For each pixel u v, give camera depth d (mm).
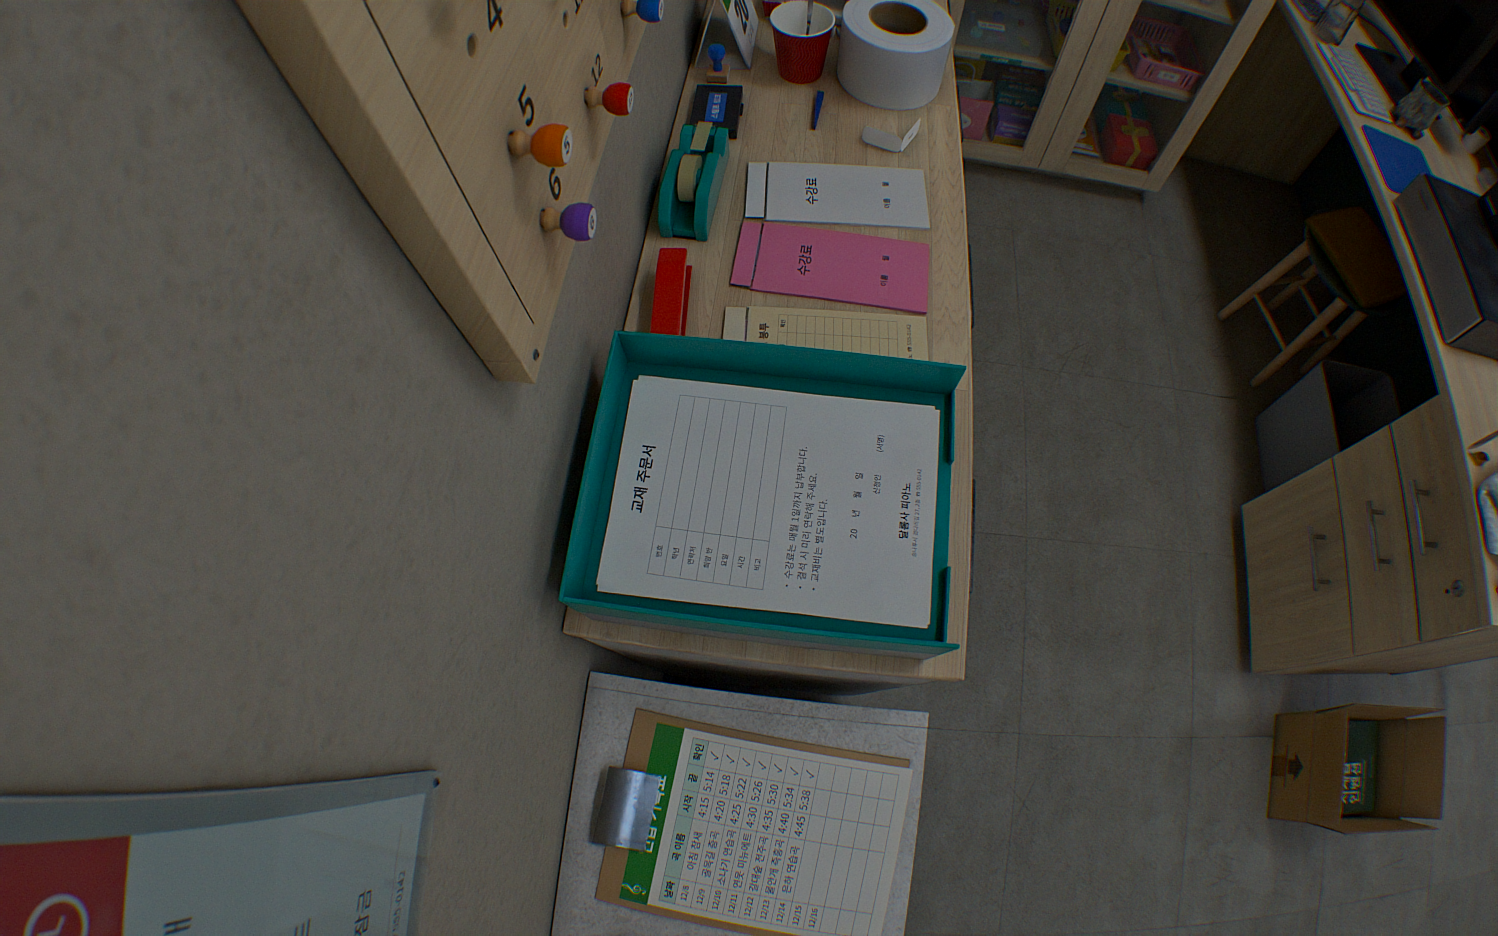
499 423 481
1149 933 1204
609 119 533
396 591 358
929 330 769
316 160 248
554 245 458
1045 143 1732
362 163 261
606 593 617
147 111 158
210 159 190
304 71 211
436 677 411
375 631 338
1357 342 1612
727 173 862
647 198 825
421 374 365
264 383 240
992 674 1441
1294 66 1496
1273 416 1524
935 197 837
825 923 675
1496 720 1252
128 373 172
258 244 224
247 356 228
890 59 814
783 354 642
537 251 430
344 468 302
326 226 263
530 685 592
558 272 474
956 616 658
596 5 454
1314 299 1750
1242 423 1617
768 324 773
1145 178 1758
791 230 819
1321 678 1367
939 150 867
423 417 373
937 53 812
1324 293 1757
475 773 477
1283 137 1745
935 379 645
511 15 331
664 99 837
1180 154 1638
